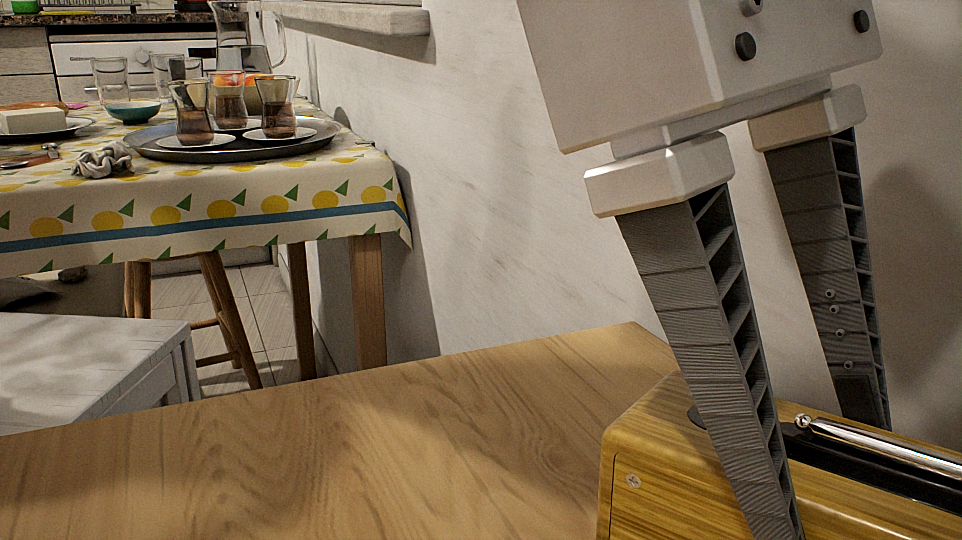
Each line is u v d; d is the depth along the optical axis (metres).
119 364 0.710
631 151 0.179
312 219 1.058
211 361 1.790
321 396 0.442
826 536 0.196
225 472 0.373
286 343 2.244
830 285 0.232
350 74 1.350
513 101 0.725
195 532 0.331
